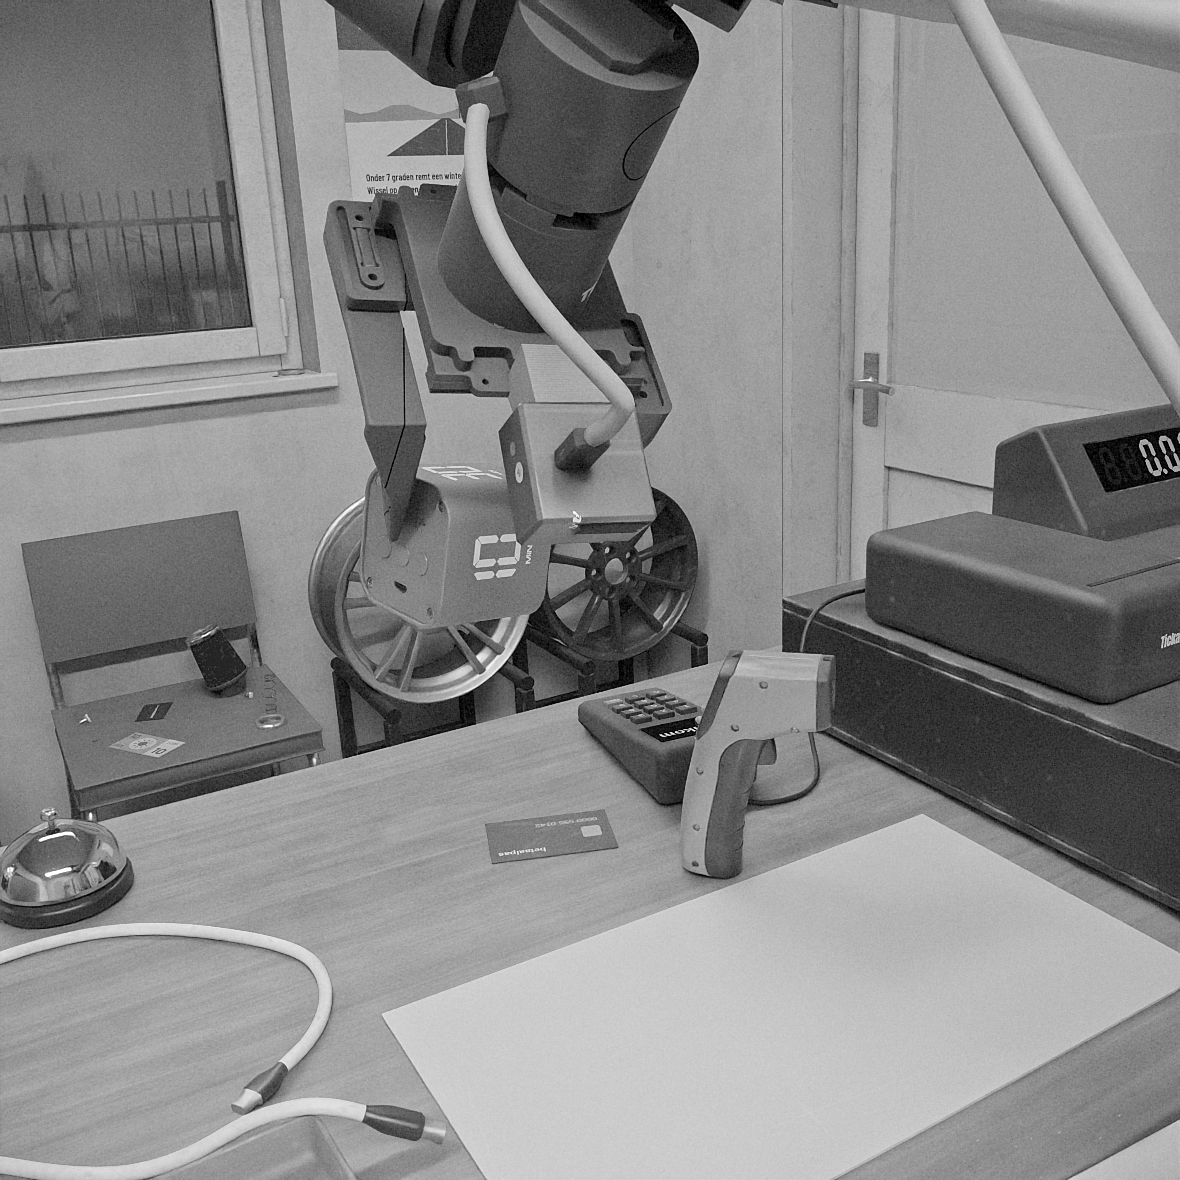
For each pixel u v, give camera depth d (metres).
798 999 0.613
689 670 1.083
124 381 2.428
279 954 0.678
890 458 2.395
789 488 2.452
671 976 0.638
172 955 0.682
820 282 2.354
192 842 0.812
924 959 0.641
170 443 2.385
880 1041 0.578
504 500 0.468
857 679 0.876
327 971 0.660
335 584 2.396
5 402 2.288
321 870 0.768
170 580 2.362
